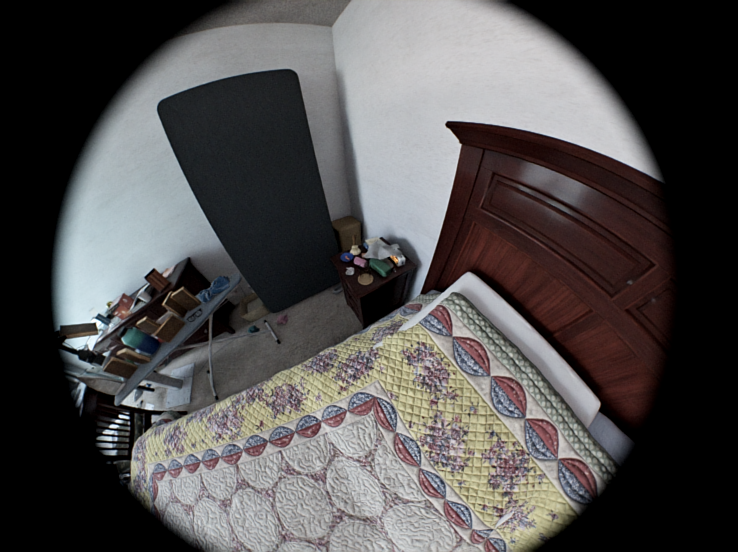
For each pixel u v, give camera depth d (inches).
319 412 16.59
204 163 24.31
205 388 40.00
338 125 42.65
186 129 17.35
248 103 21.70
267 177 35.63
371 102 27.73
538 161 8.77
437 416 13.19
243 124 24.28
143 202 22.32
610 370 6.82
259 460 11.92
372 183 46.97
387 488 9.79
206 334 48.39
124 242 22.55
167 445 9.63
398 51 14.50
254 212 38.97
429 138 23.07
